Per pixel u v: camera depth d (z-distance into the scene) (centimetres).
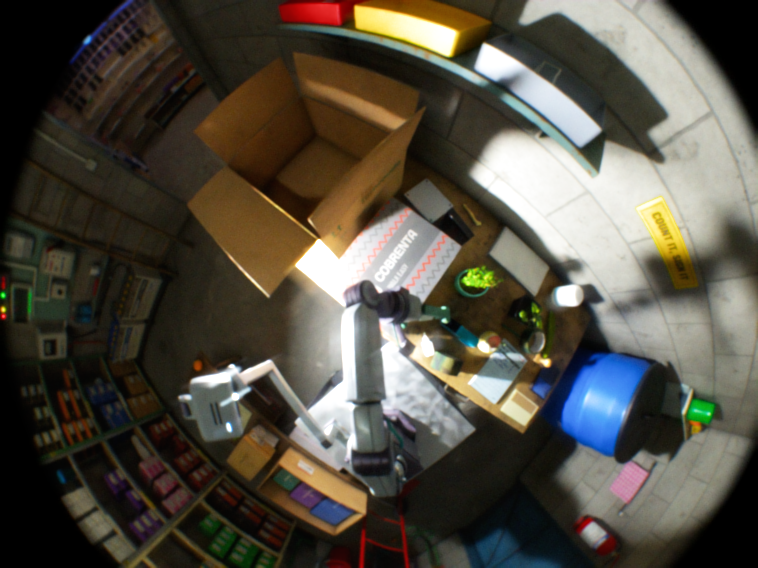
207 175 165.9
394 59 42.1
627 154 24.1
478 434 156.1
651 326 47.7
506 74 21.3
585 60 15.5
